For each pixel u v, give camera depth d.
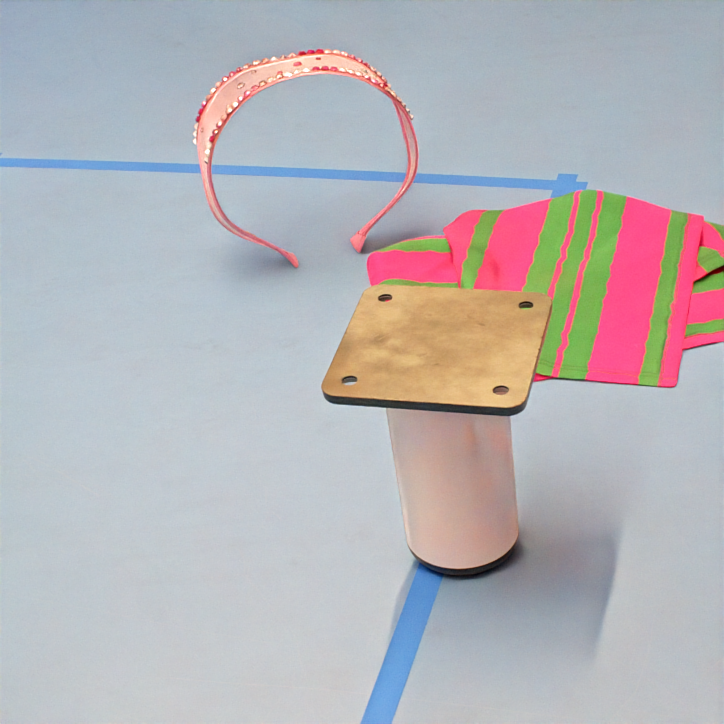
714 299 0.798
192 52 1.149
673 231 0.827
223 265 0.884
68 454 0.752
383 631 0.630
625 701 0.583
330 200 0.934
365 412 0.755
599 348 0.774
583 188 0.913
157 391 0.789
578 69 1.052
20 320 0.860
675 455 0.702
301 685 0.610
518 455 0.715
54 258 0.913
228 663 0.624
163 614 0.652
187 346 0.820
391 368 0.575
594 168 0.932
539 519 0.677
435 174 0.946
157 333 0.833
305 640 0.631
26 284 0.892
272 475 0.723
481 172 0.943
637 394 0.743
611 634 0.614
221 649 0.631
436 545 0.635
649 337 0.776
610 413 0.733
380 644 0.624
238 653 0.628
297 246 0.893
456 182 0.935
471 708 0.590
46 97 1.112
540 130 0.981
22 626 0.654
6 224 0.956
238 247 0.899
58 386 0.802
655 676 0.592
